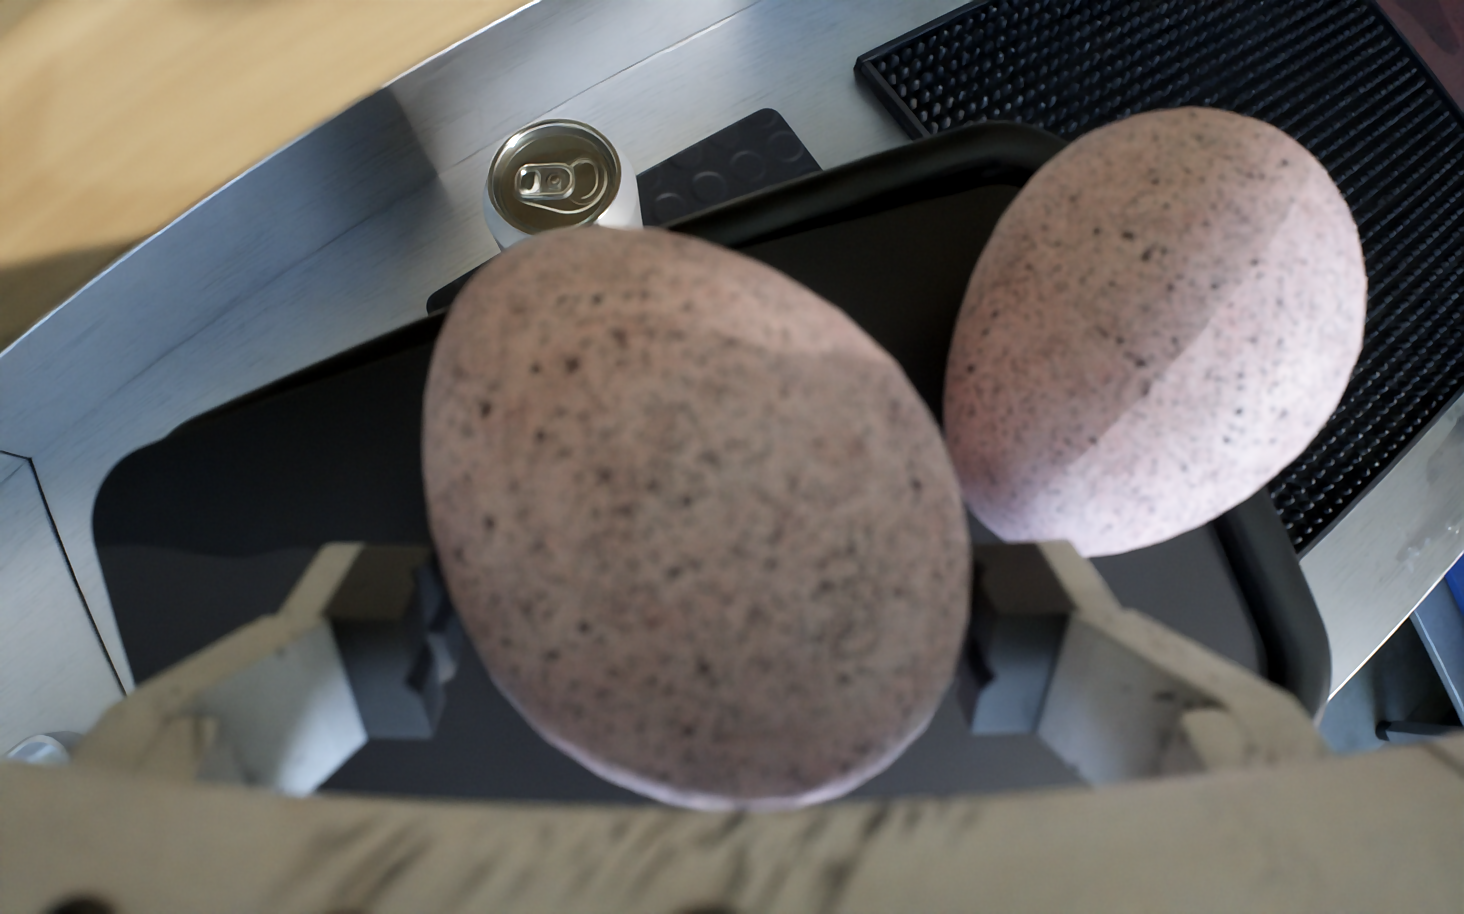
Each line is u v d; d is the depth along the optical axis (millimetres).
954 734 128
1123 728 80
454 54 410
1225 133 99
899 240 148
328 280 485
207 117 62
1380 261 484
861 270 145
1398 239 496
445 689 118
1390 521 466
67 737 414
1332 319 93
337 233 484
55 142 53
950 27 515
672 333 76
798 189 151
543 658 75
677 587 69
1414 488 470
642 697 72
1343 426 469
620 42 482
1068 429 102
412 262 487
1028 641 86
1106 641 80
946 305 147
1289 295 91
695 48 515
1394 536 464
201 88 59
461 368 85
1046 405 103
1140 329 96
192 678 73
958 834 50
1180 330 94
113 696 439
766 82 511
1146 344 95
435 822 51
